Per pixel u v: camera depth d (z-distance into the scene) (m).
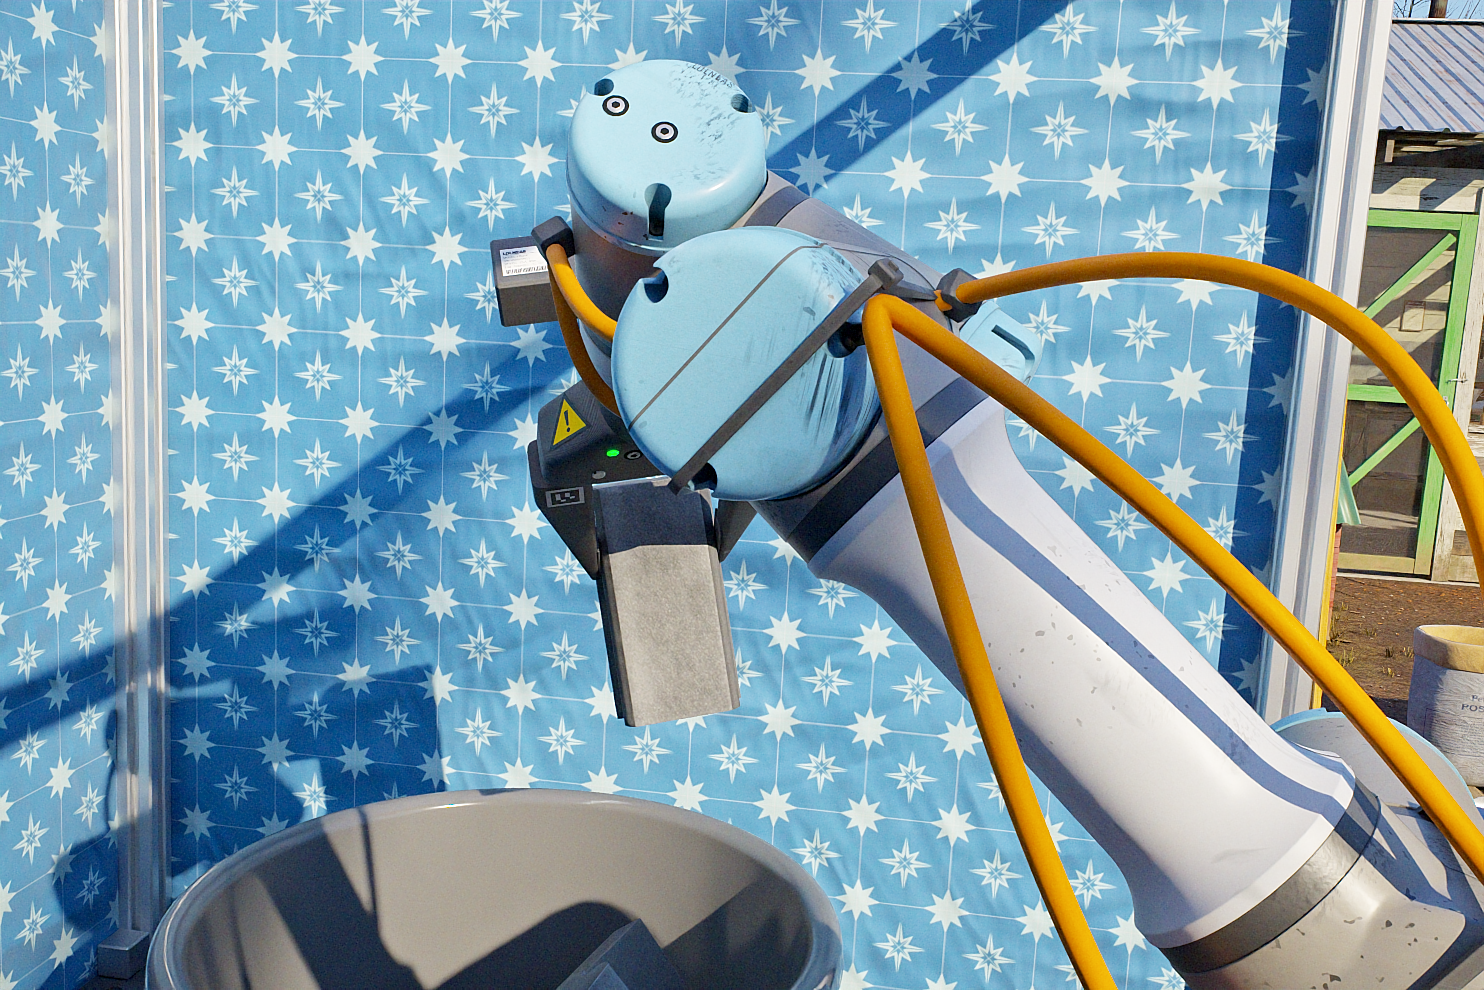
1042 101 0.945
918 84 0.956
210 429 1.075
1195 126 0.932
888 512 0.312
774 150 0.978
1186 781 0.306
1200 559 0.282
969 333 0.412
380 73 1.014
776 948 0.769
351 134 1.024
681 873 0.844
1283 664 0.944
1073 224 0.953
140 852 1.103
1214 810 0.305
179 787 1.123
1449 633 4.168
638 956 0.792
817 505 0.319
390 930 0.836
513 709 1.068
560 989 0.740
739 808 1.051
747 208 0.428
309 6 1.016
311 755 1.101
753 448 0.303
